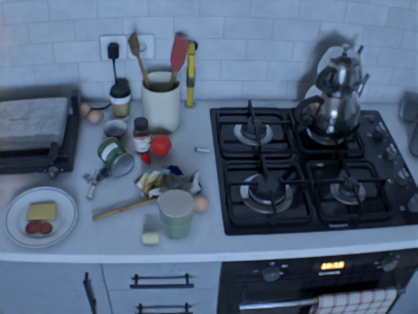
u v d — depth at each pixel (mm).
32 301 1231
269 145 1389
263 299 1298
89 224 1138
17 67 1388
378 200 1249
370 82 1551
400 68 1518
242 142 1392
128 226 1143
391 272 1282
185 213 1064
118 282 1184
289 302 1222
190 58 1367
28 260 1070
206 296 1260
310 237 1151
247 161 1308
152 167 1300
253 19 1365
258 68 1484
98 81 1462
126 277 1170
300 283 1260
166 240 1120
